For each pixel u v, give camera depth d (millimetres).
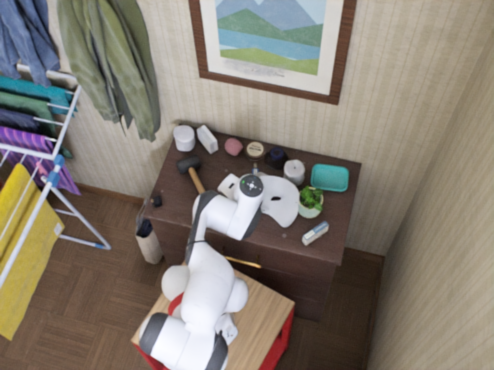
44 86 1921
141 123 1974
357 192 2286
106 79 1848
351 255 2773
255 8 1578
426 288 1535
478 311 1014
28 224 1899
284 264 2080
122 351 2586
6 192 1959
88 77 1796
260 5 1564
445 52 1545
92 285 2740
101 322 2652
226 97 1983
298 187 2053
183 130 2094
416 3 1435
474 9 1404
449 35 1493
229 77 1851
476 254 1112
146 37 1804
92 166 2740
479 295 1030
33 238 2194
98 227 2886
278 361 2547
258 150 2104
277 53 1708
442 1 1409
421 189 2035
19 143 2100
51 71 2108
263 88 1850
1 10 1641
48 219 2280
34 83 2093
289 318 2105
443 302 1300
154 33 1799
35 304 2702
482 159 1236
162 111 2167
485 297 991
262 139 2146
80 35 1618
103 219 2907
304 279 2153
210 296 1350
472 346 1003
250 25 1639
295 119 1984
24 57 1812
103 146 2536
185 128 2098
